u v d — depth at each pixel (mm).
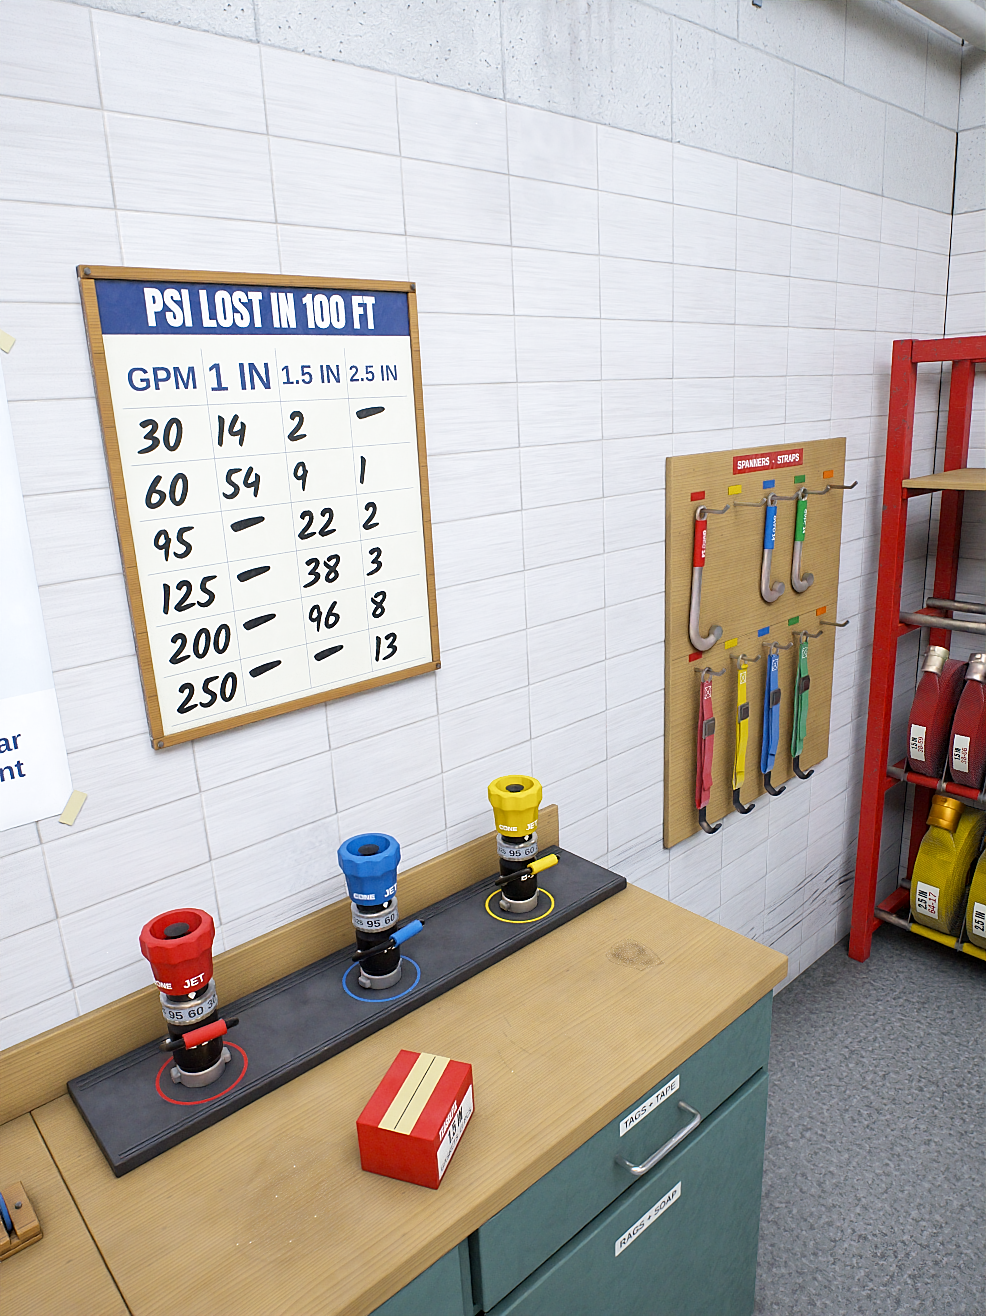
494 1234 1037
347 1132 1108
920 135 2304
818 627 2345
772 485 2076
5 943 1123
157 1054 1231
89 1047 1202
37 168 993
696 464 1869
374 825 1491
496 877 1659
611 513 1748
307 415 1262
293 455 1259
